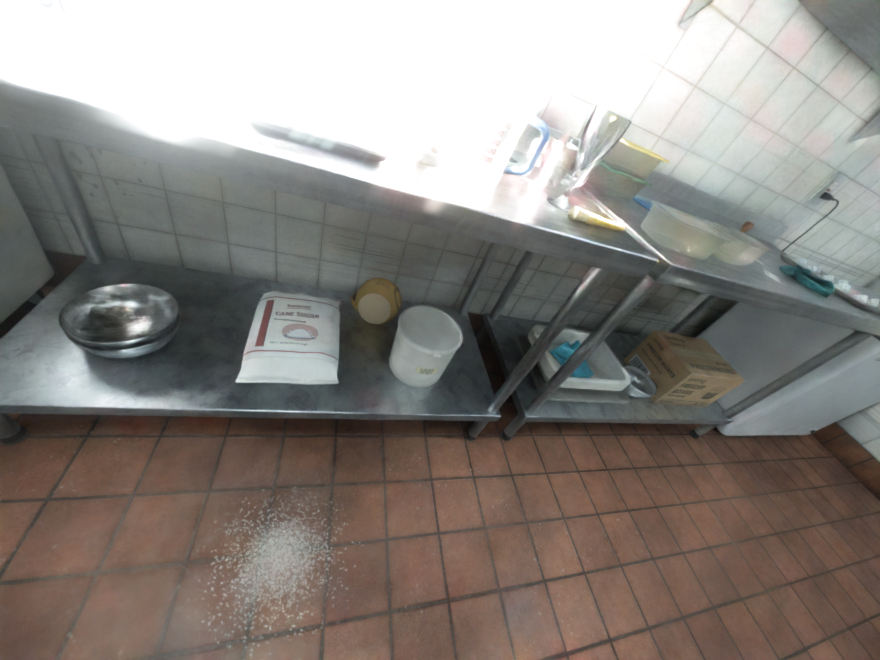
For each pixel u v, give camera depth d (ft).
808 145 4.075
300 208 3.546
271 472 3.078
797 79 3.480
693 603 3.533
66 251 3.434
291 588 2.548
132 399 2.532
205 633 2.237
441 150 1.900
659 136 3.667
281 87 1.866
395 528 3.092
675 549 3.935
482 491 3.644
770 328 5.271
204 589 2.386
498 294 4.986
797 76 3.458
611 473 4.443
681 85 3.326
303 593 2.551
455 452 3.878
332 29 2.588
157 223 3.397
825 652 3.633
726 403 5.720
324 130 1.574
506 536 3.382
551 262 4.714
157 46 1.396
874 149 4.288
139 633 2.141
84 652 2.015
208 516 2.691
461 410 3.532
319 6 2.484
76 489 2.536
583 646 2.918
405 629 2.601
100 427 2.876
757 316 5.449
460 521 3.335
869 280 6.497
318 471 3.222
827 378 4.644
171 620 2.227
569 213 2.142
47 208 3.121
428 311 3.559
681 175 4.069
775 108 3.665
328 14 2.524
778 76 3.425
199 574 2.432
